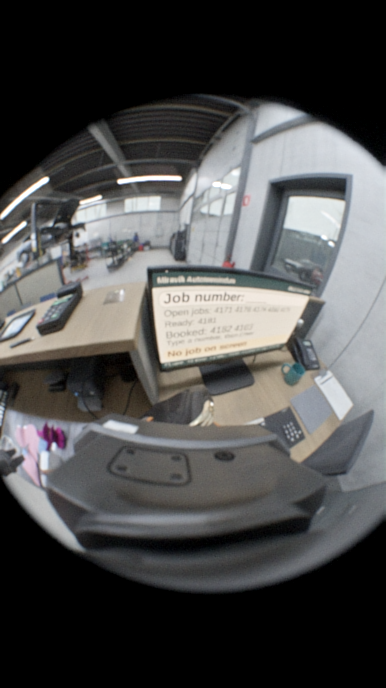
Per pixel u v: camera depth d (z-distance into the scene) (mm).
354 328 542
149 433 51
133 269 4098
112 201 4725
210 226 2274
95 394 365
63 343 166
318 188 455
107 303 273
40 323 148
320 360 758
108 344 196
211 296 312
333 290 644
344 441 305
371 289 384
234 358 519
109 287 344
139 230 7108
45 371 389
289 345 768
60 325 179
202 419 112
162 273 240
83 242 5740
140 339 265
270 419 446
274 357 718
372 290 379
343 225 394
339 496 288
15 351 105
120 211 5547
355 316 525
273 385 582
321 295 744
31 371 344
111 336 200
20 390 238
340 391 573
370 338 440
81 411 348
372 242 266
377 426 312
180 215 6418
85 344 179
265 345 532
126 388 472
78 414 335
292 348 739
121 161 1345
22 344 126
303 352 663
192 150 1722
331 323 704
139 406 434
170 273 246
